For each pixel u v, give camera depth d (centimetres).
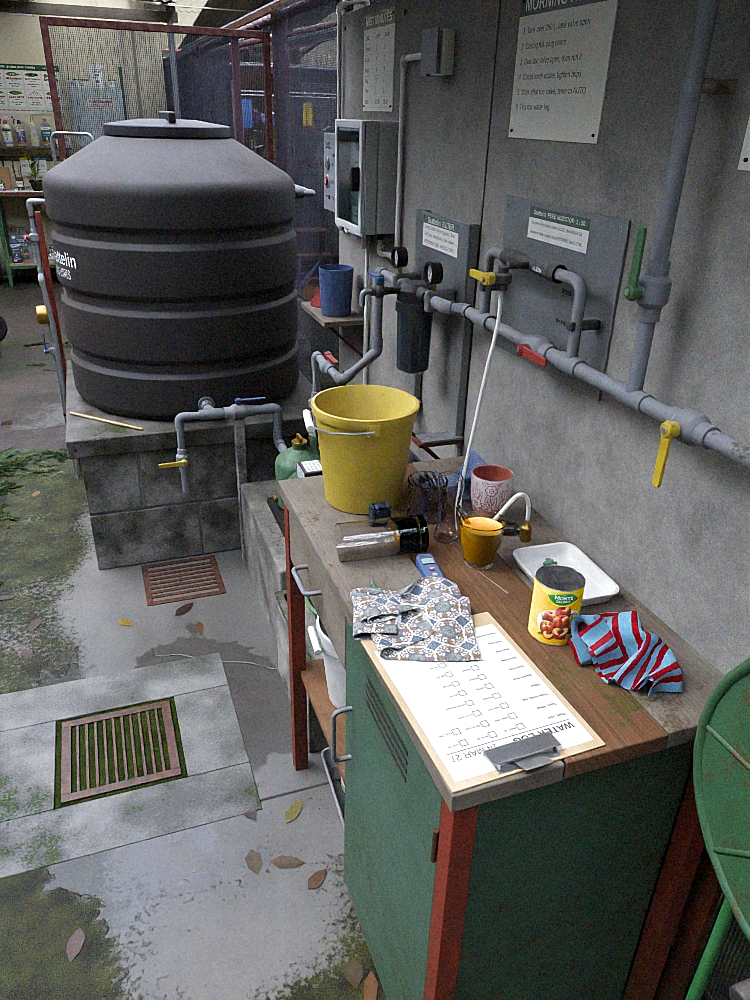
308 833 185.5
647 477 123.6
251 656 245.0
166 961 156.8
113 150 250.7
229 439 278.7
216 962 156.9
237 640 252.1
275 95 352.9
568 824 110.2
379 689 118.3
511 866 110.0
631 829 116.8
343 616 133.3
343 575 133.5
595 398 133.0
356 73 222.4
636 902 127.7
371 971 155.9
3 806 189.9
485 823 103.2
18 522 318.9
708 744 85.8
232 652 246.5
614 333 126.6
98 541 282.2
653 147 112.2
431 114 179.8
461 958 116.5
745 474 104.1
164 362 265.5
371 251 230.7
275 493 270.2
